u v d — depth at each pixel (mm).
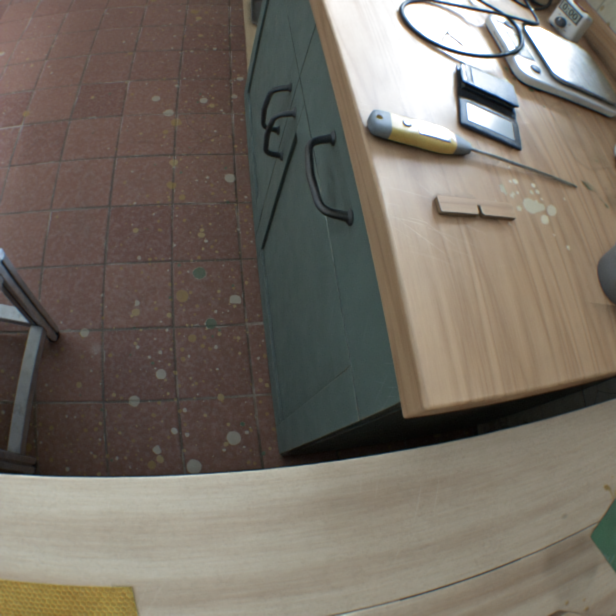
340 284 601
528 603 360
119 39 1626
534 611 357
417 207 411
